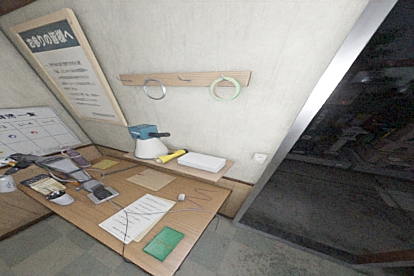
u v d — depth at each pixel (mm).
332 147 2520
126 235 647
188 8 383
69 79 778
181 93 582
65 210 782
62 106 1073
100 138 1228
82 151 1324
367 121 4576
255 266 997
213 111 583
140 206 807
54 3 523
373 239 1196
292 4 310
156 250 595
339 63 307
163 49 486
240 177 830
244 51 401
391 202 1604
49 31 598
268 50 380
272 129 536
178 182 1034
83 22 531
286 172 2153
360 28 264
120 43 532
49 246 1096
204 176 610
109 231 663
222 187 991
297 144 2544
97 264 990
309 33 330
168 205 817
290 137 473
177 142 831
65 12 502
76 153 1104
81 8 497
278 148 522
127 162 1297
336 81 330
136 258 568
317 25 317
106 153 1426
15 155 773
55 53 677
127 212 766
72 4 499
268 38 363
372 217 1406
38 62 772
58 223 1281
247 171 767
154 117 754
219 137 672
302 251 1096
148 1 407
